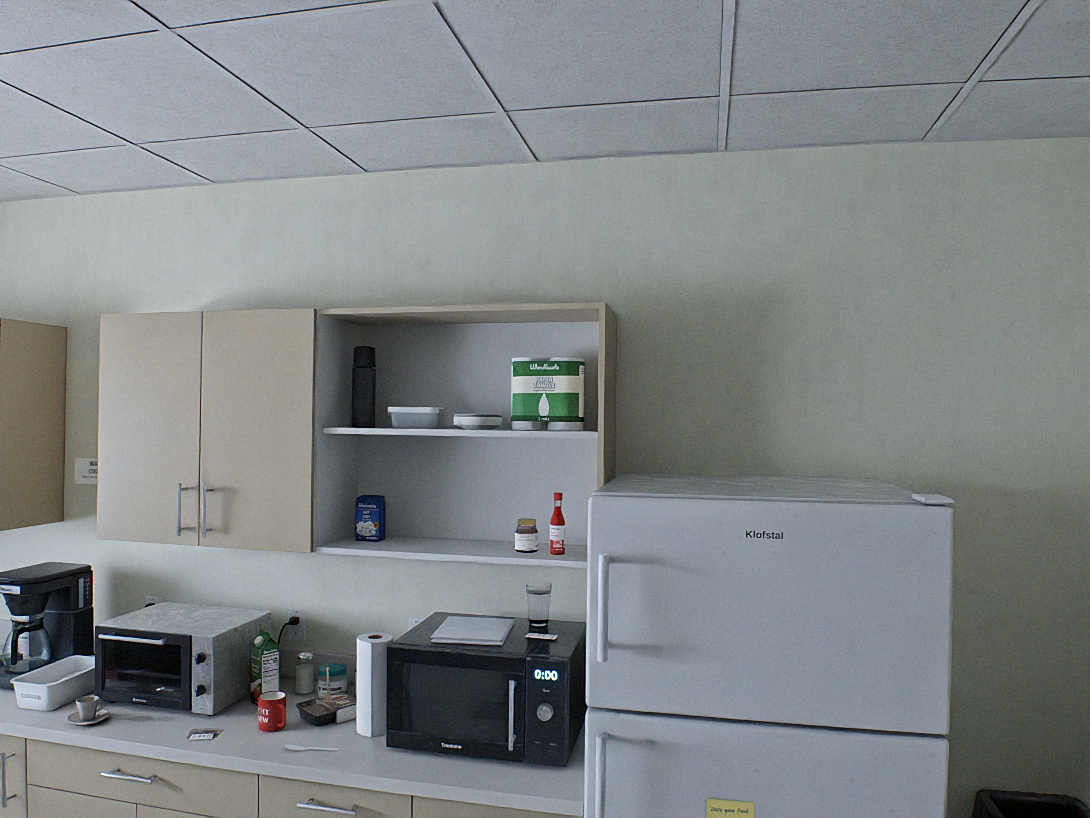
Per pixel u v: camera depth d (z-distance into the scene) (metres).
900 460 2.289
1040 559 2.200
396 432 2.330
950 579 1.534
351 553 2.340
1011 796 2.148
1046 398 2.203
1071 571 2.181
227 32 1.678
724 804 1.618
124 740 2.131
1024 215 2.223
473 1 1.551
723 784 1.622
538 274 2.538
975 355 2.248
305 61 1.823
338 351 2.498
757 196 2.391
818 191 2.351
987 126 2.149
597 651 1.685
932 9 1.538
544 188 2.538
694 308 2.427
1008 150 2.235
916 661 1.544
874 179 2.316
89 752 2.182
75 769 2.192
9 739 2.246
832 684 1.578
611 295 2.485
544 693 2.016
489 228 2.576
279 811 2.046
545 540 2.504
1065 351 2.194
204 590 2.789
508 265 2.560
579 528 2.481
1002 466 2.227
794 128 2.211
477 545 2.442
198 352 2.444
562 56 1.791
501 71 1.875
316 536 2.366
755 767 1.609
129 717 2.297
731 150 2.397
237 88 1.976
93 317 2.914
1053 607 2.190
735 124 2.192
